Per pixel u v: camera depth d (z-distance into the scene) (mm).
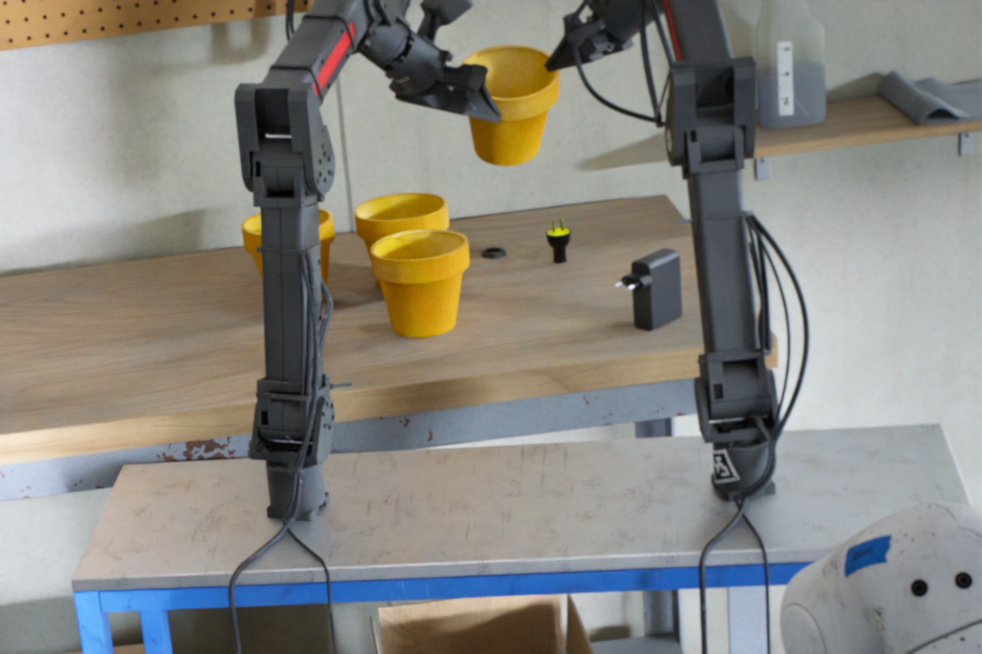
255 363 2708
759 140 2986
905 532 1072
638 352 2590
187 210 3161
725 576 2219
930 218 3203
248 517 2418
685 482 2365
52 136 3113
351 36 2393
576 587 2249
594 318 2710
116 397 2660
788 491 2314
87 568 2349
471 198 3169
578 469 2429
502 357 2628
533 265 2918
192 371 2709
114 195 3149
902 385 3302
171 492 2505
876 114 3035
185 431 2600
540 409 2616
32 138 3113
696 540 2236
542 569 2245
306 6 3001
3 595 3383
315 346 2299
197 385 2664
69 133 3112
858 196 3187
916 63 3115
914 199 3191
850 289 3241
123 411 2615
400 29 2507
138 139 3119
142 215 3161
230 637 3424
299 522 2390
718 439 2293
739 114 2266
